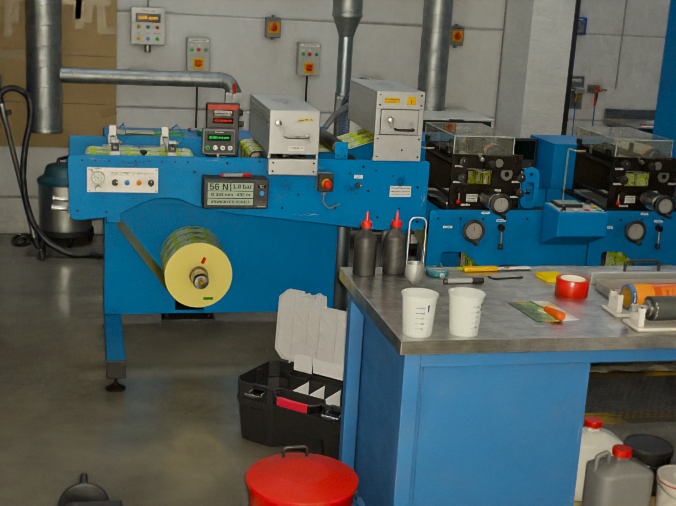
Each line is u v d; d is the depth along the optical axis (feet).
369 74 24.550
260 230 17.311
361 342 11.247
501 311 10.088
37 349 16.775
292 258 17.554
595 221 16.074
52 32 21.742
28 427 13.971
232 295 17.484
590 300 10.620
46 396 14.993
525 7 23.785
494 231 16.410
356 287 10.603
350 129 17.179
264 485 9.670
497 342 9.300
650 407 15.839
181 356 16.831
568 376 9.709
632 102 26.200
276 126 15.036
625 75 25.977
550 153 18.377
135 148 16.185
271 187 15.446
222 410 14.859
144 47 23.150
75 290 19.892
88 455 13.275
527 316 9.982
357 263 10.977
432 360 9.304
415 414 9.401
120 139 16.445
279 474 9.816
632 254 17.048
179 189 15.154
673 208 16.327
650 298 9.810
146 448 13.557
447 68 24.300
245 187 15.016
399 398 9.399
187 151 16.181
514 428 9.720
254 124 16.393
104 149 15.933
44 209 22.671
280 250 17.473
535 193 16.564
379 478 10.635
